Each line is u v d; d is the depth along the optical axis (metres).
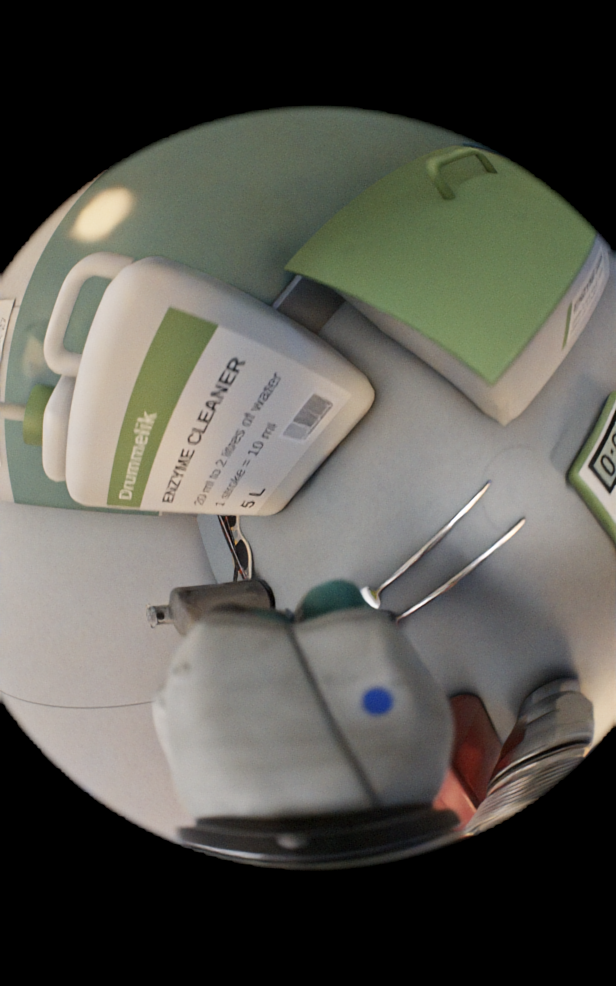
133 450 0.144
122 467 0.148
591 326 0.094
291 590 0.293
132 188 0.058
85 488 0.139
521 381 0.105
